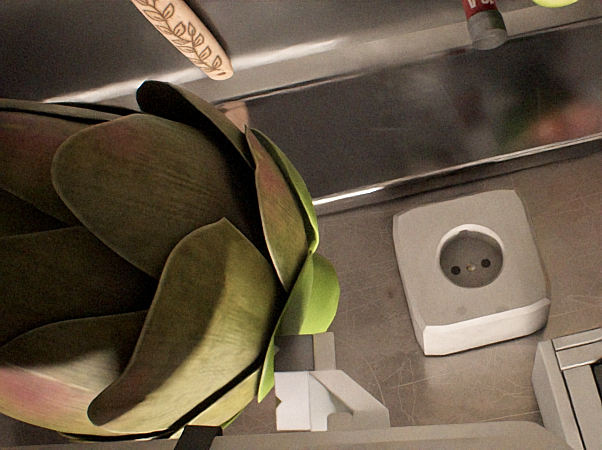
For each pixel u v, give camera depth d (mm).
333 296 343
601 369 674
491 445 249
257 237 297
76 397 279
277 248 294
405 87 813
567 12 827
